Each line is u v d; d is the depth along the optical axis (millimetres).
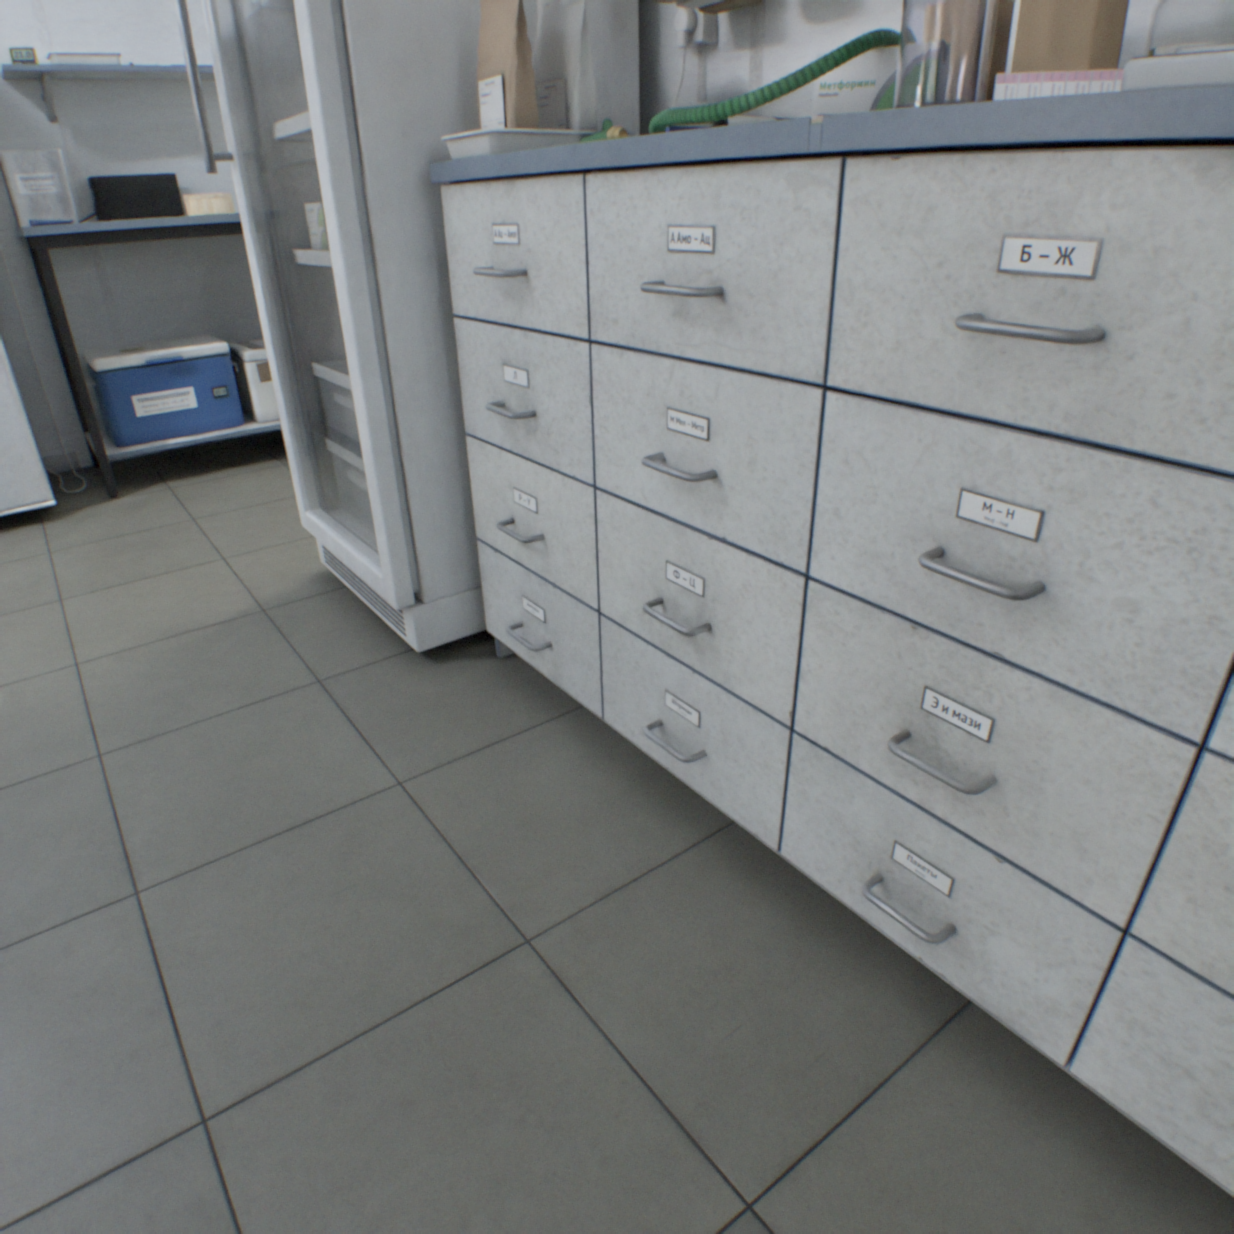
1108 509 592
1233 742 566
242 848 1173
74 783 1311
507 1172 766
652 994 945
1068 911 722
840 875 969
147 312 2945
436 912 1063
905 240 658
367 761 1356
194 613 1867
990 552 683
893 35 753
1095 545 608
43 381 2824
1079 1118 793
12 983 959
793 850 1029
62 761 1365
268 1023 915
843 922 1033
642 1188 751
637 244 924
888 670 814
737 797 1094
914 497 728
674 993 946
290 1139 795
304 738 1418
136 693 1559
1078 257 553
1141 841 646
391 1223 725
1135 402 555
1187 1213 705
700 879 1107
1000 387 632
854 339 729
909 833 856
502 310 1208
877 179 661
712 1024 908
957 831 803
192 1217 726
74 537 2336
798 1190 745
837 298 730
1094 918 702
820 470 808
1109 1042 724
